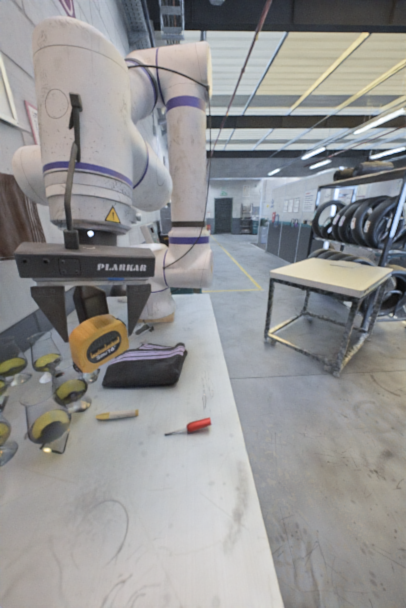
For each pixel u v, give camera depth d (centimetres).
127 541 30.1
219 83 520.5
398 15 305.6
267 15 299.6
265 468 119.8
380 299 216.2
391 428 140.4
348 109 667.5
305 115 661.1
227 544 29.7
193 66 62.2
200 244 78.8
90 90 22.0
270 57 438.7
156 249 82.4
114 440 43.6
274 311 307.2
